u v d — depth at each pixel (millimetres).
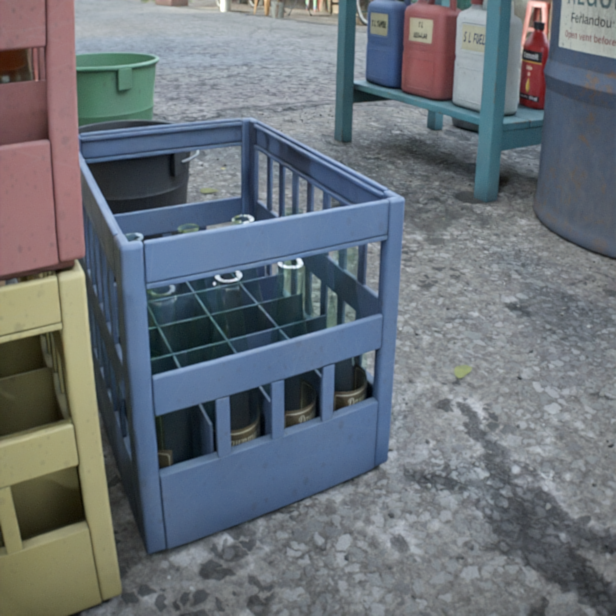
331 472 659
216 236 528
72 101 411
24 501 540
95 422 463
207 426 582
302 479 638
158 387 525
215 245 529
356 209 604
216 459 574
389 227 632
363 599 536
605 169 1301
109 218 538
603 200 1313
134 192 977
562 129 1405
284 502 631
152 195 995
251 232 546
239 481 593
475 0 1772
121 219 880
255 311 803
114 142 852
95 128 1140
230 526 599
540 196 1531
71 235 429
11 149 390
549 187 1470
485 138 1616
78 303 438
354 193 712
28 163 400
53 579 461
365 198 693
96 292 643
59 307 430
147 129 875
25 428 623
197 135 920
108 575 494
